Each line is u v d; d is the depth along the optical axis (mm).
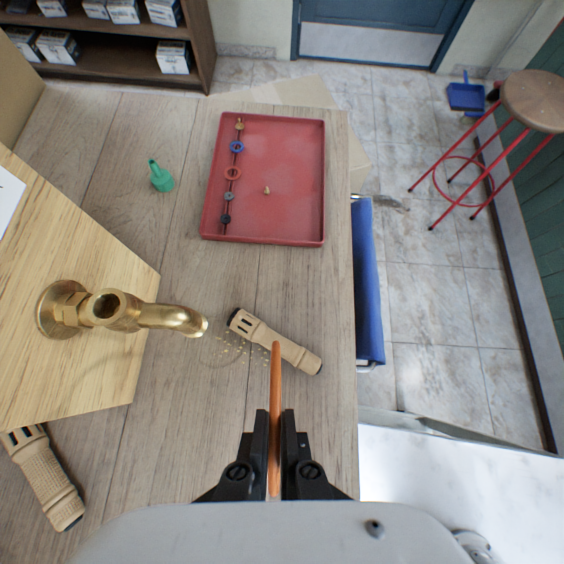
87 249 235
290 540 61
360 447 466
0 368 167
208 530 63
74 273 222
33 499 291
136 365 330
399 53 1786
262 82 1755
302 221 422
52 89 495
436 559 58
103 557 57
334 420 333
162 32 1384
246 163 455
